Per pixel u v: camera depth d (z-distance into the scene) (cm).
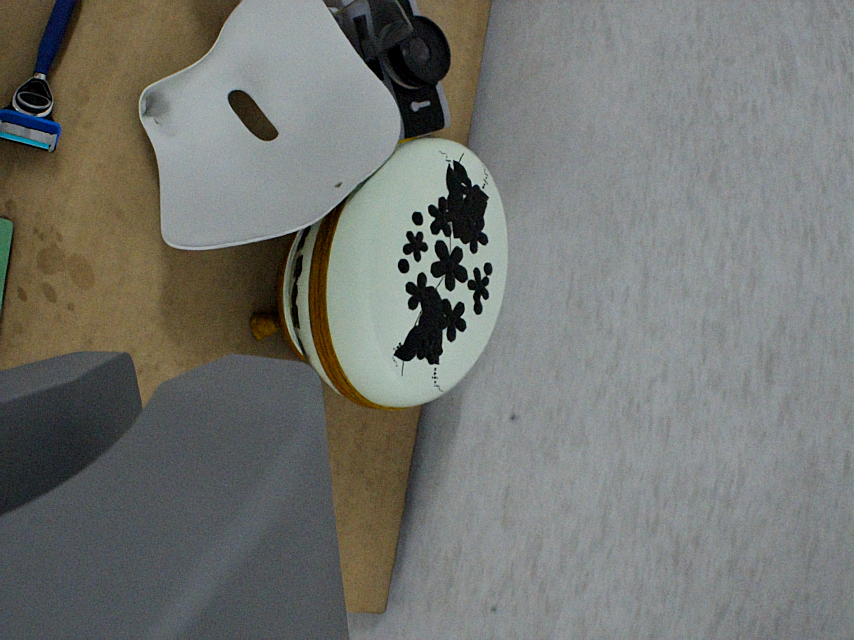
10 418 10.7
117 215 41.7
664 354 45.3
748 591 36.9
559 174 55.4
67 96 39.3
